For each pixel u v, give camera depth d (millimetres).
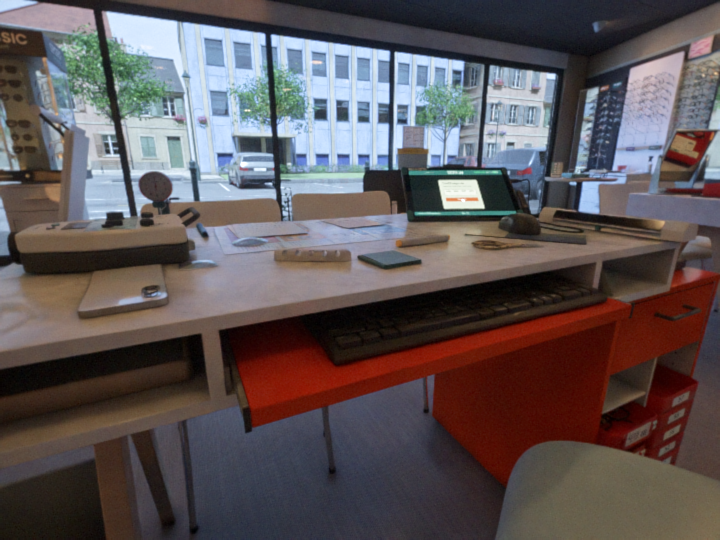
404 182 1014
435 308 489
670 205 1665
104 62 3380
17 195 2726
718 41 3762
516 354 953
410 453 1189
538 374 899
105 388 374
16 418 346
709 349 1850
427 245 668
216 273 499
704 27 3976
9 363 296
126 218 609
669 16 4210
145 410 362
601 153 5425
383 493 1045
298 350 424
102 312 358
